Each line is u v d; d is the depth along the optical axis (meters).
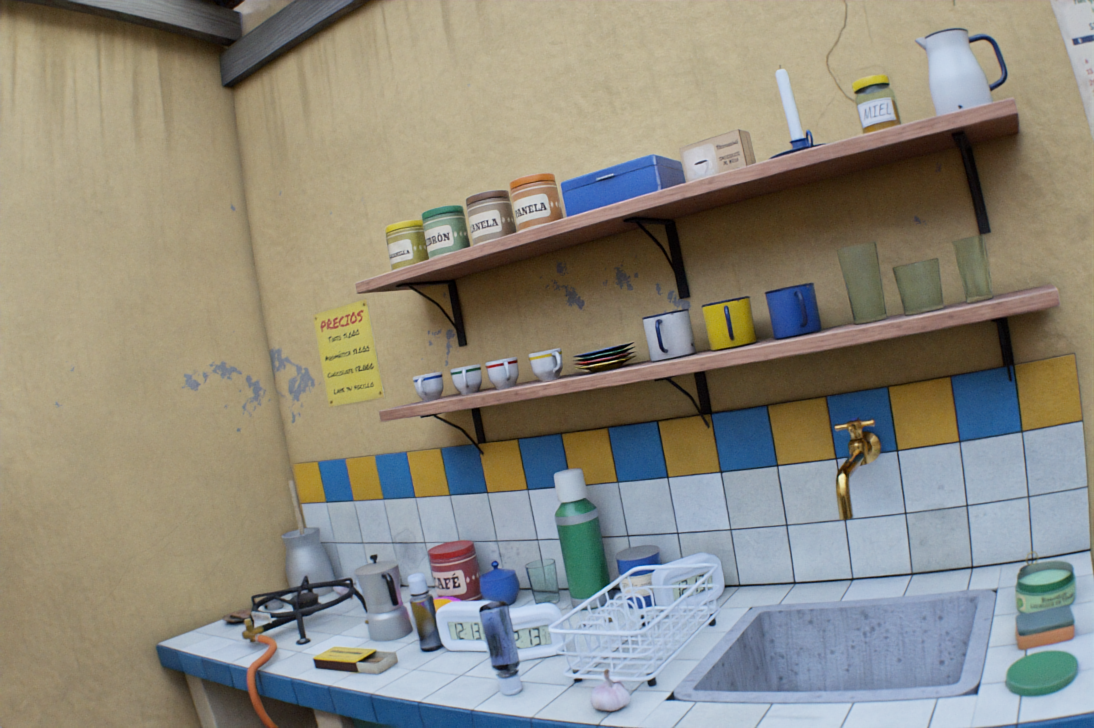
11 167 1.664
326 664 1.468
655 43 1.546
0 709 1.377
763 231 1.464
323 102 2.071
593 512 1.610
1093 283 1.140
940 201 1.280
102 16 1.876
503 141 1.764
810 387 1.439
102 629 1.674
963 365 1.281
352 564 2.146
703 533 1.571
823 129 1.383
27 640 1.496
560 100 1.676
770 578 1.499
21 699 1.434
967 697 0.854
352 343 2.072
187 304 2.067
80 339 1.783
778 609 1.354
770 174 1.240
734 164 1.350
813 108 1.389
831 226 1.393
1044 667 0.824
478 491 1.875
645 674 1.212
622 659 1.225
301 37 2.073
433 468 1.946
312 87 2.091
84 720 1.559
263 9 2.195
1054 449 1.189
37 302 1.695
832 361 1.413
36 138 1.730
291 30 2.067
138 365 1.912
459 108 1.823
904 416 1.339
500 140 1.768
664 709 1.071
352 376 2.083
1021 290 1.196
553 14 1.666
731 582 1.545
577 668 1.235
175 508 1.927
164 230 2.037
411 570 2.022
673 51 1.527
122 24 1.976
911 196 1.308
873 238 1.353
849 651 1.278
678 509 1.597
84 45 1.867
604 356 1.500
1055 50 1.130
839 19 1.342
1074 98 1.123
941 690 0.893
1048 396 1.192
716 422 1.539
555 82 1.678
